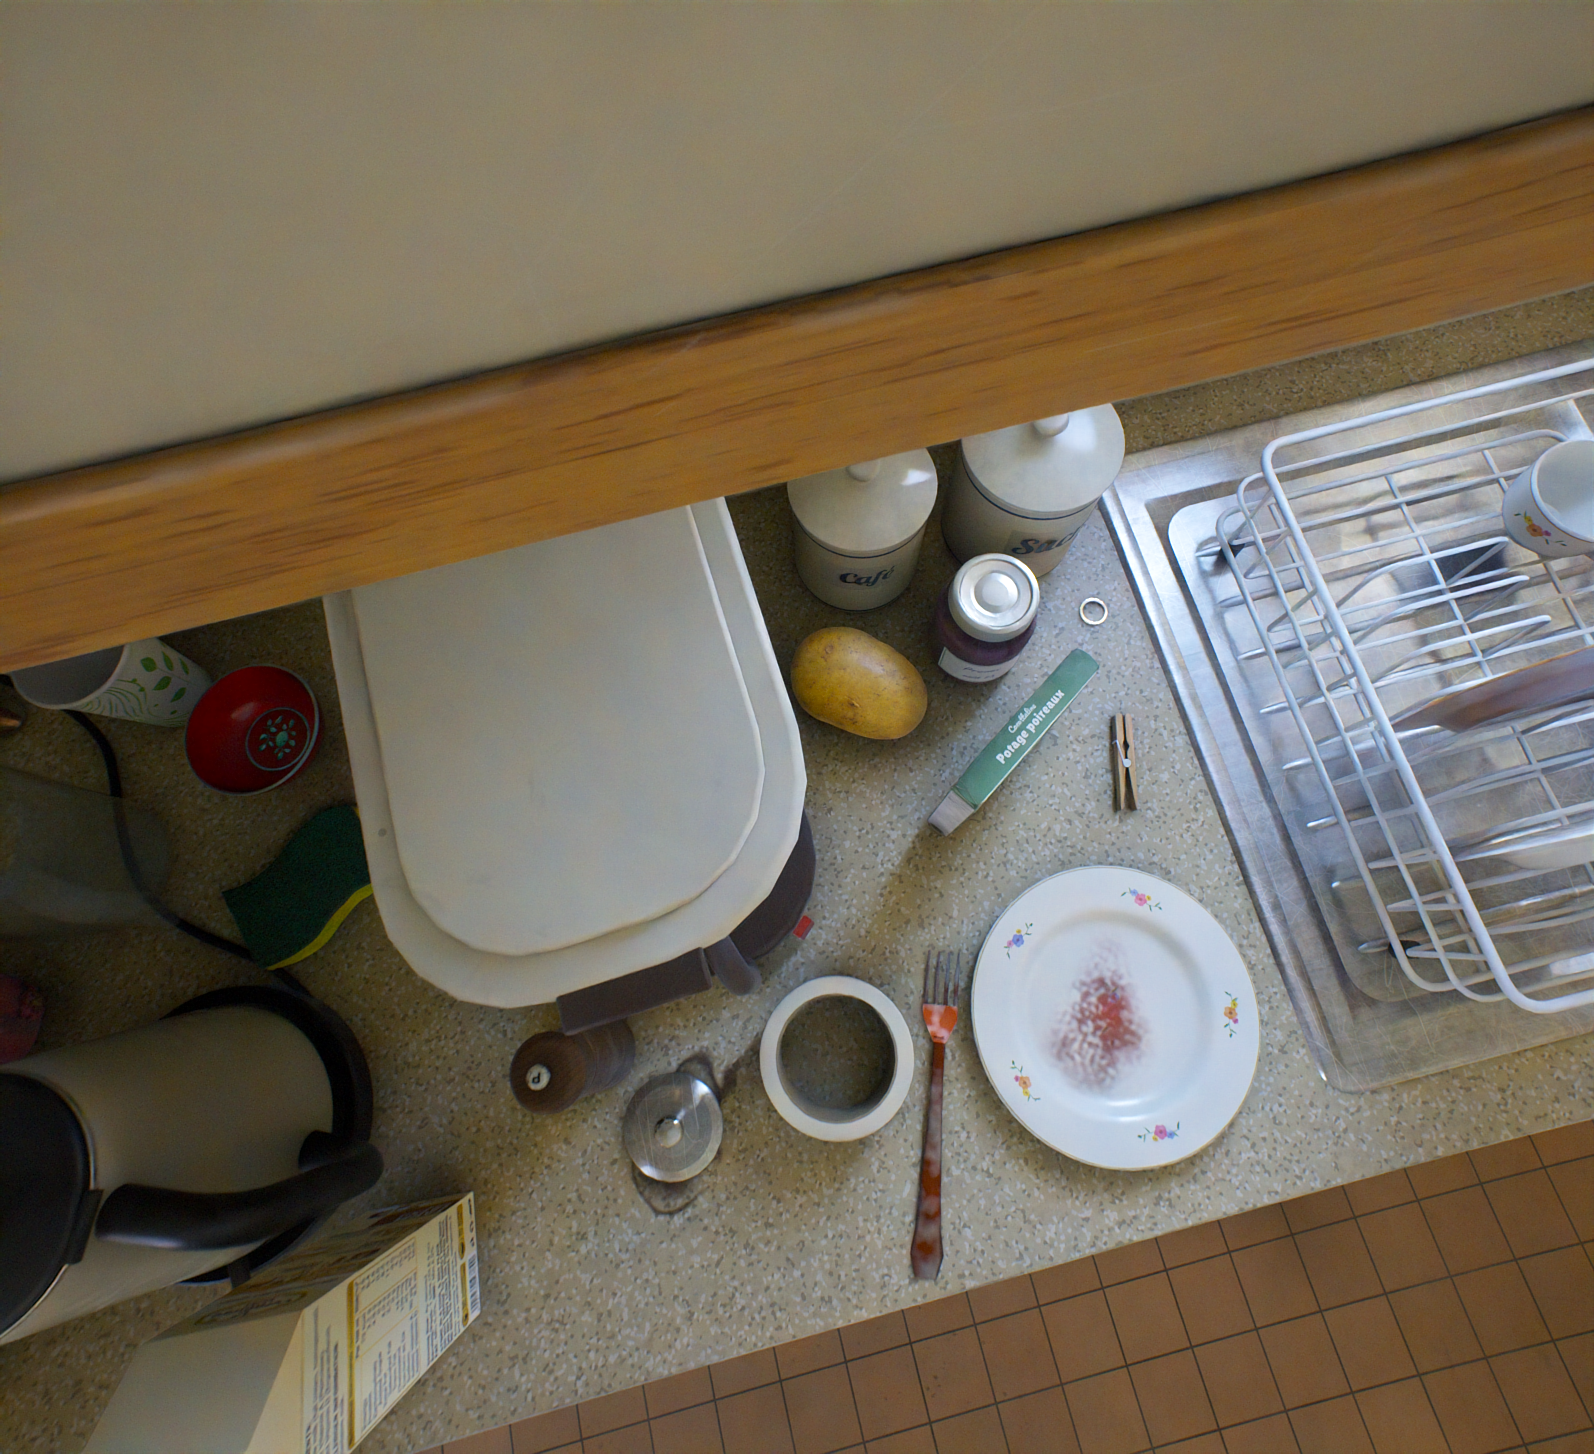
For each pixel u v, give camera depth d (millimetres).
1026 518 614
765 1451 1313
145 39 56
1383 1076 611
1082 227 93
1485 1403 1306
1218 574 728
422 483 100
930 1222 595
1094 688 700
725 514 407
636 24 63
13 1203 417
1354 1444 1296
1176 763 681
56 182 63
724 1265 595
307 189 68
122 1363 591
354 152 66
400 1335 491
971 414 115
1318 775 679
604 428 99
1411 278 111
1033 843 667
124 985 659
